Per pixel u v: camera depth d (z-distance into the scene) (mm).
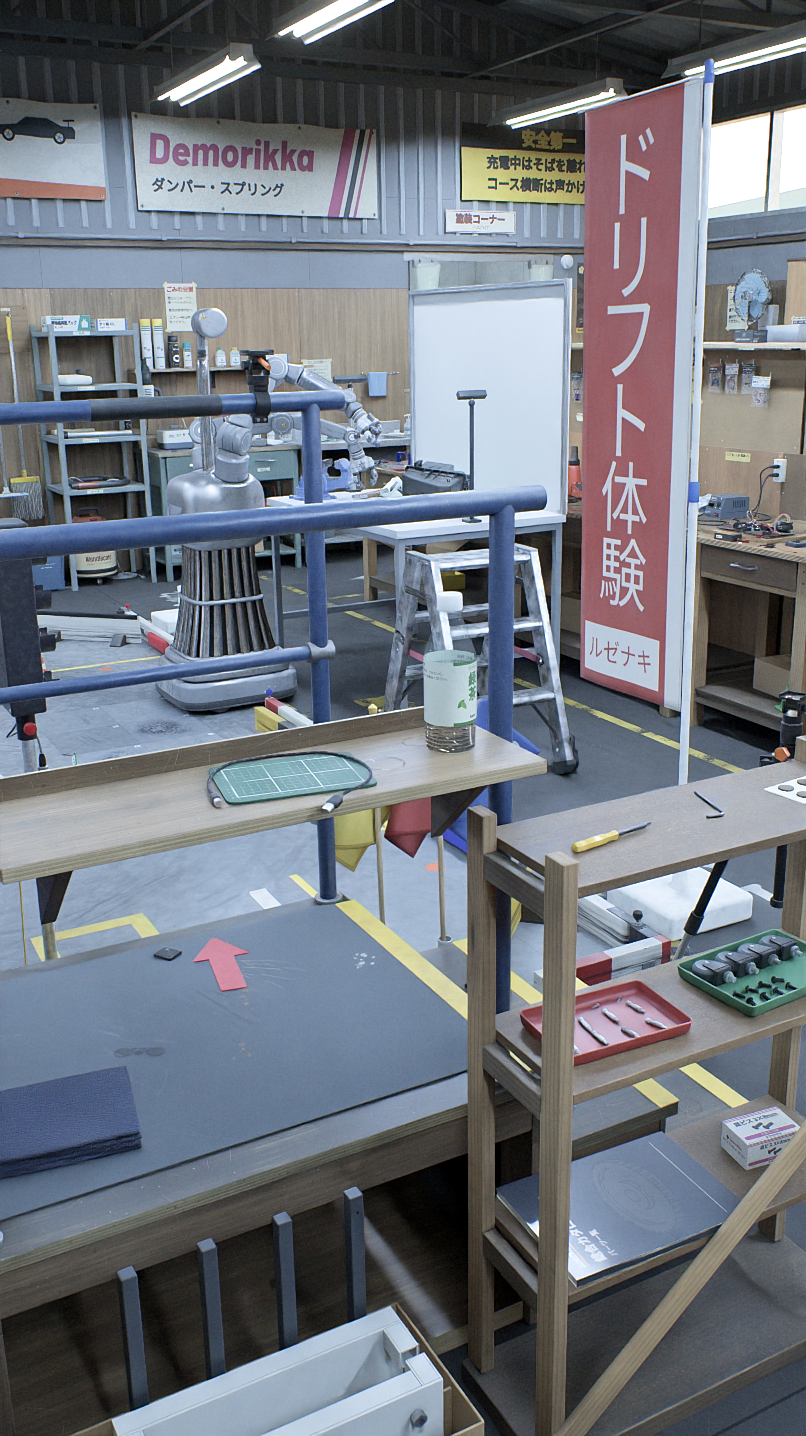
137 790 1478
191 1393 1554
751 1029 1697
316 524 1502
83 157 7742
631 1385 1840
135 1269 1622
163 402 2067
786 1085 2031
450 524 5063
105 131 7798
